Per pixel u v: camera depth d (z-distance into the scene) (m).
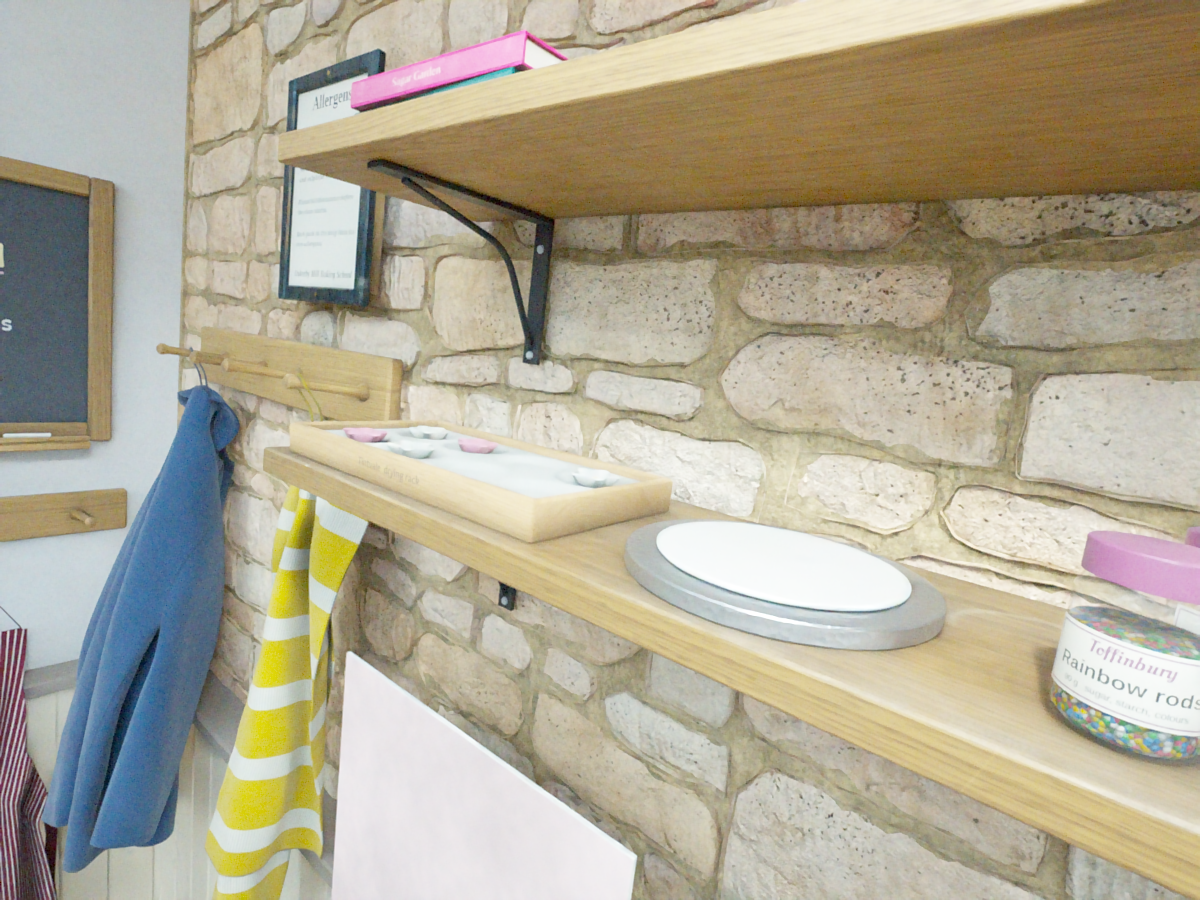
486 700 0.828
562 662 0.741
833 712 0.285
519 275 0.762
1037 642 0.360
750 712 0.596
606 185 0.539
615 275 0.669
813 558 0.420
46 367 1.260
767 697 0.304
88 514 1.350
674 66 0.324
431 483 0.489
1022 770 0.240
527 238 0.756
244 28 1.207
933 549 0.496
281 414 1.156
